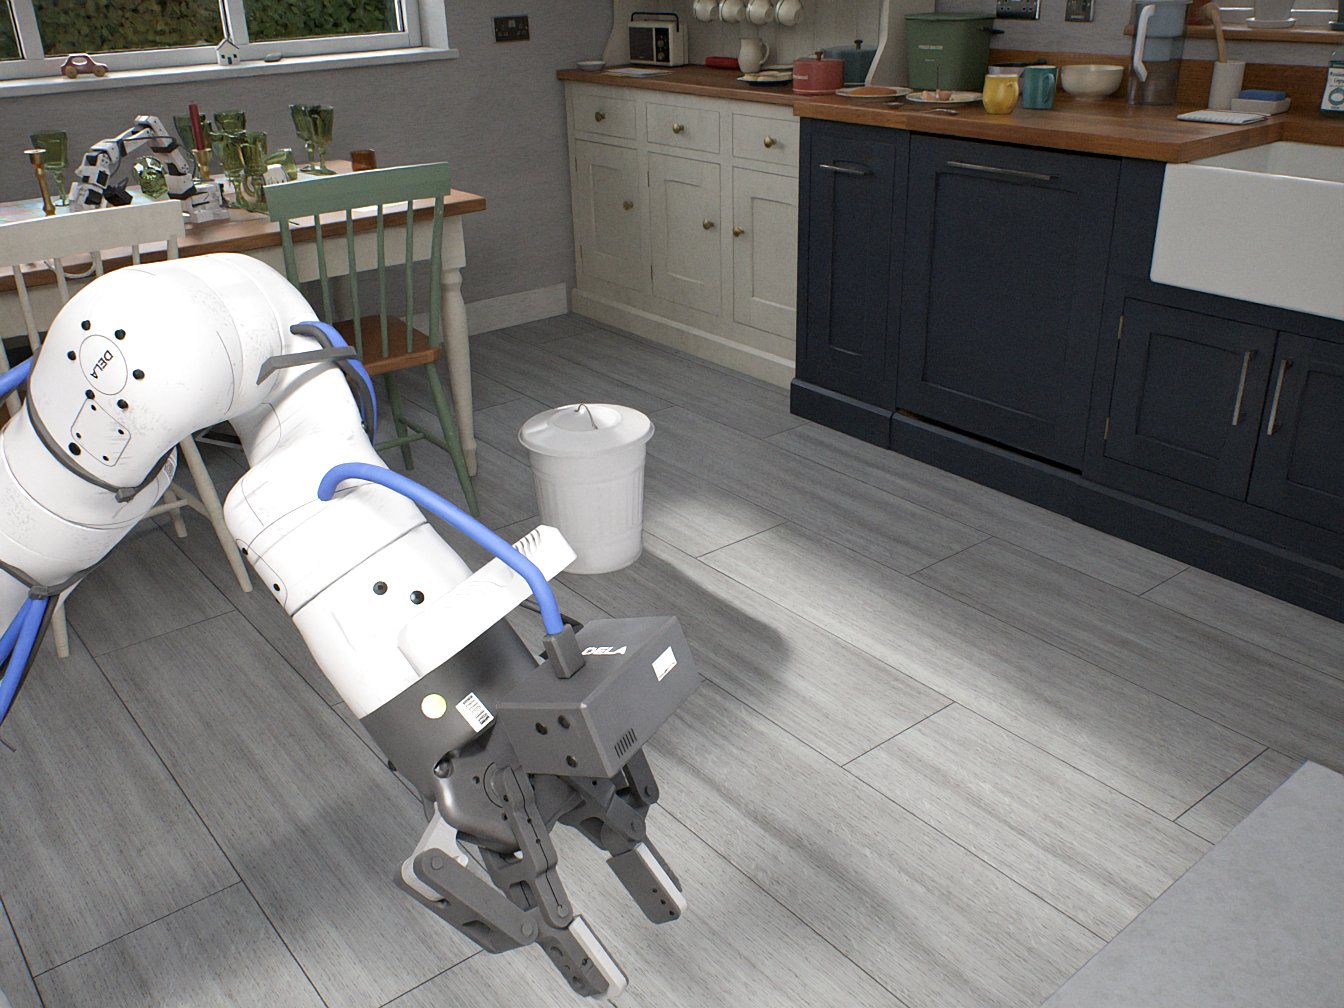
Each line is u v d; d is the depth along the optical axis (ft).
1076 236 9.019
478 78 13.758
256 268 1.696
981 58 11.010
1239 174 7.847
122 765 7.087
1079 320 9.171
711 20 13.361
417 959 5.665
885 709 7.389
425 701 1.588
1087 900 5.891
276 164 10.087
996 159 9.348
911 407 10.800
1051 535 9.449
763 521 9.816
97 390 1.543
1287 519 8.314
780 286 12.451
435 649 1.452
